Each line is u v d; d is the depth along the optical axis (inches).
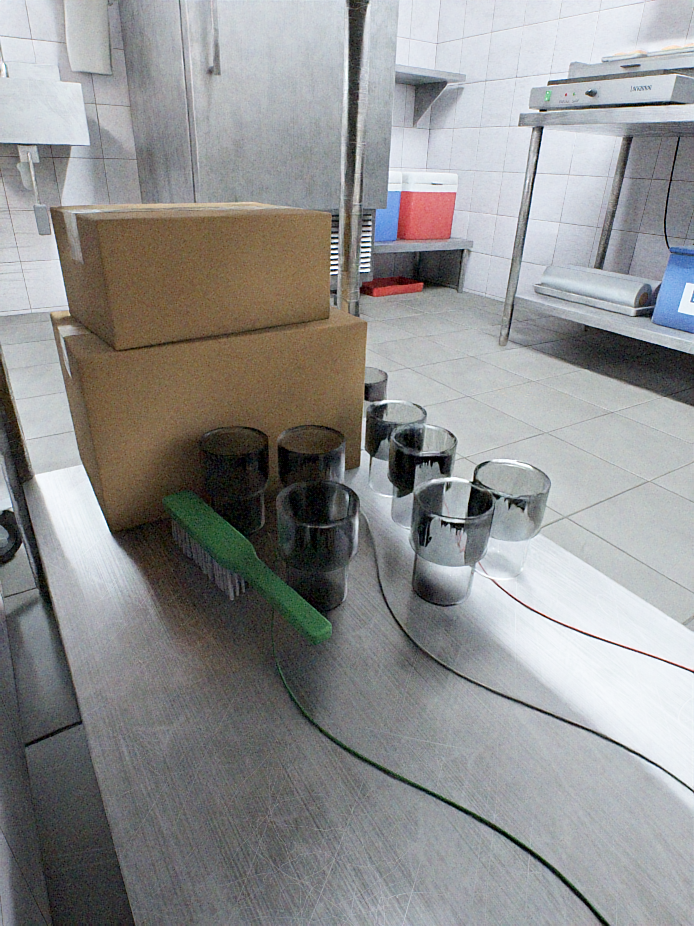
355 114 31.93
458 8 109.70
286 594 19.85
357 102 31.66
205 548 22.53
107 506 25.85
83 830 22.84
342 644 20.93
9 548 37.64
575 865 14.41
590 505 46.78
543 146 101.32
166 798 15.63
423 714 18.35
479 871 14.23
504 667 20.19
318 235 26.89
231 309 25.64
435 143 123.27
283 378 27.93
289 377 28.08
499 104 107.06
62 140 76.95
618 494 48.58
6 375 28.12
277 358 27.28
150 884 13.72
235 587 22.88
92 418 23.81
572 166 97.52
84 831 22.81
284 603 19.44
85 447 27.76
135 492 26.29
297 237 26.25
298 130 77.97
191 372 25.28
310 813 15.40
